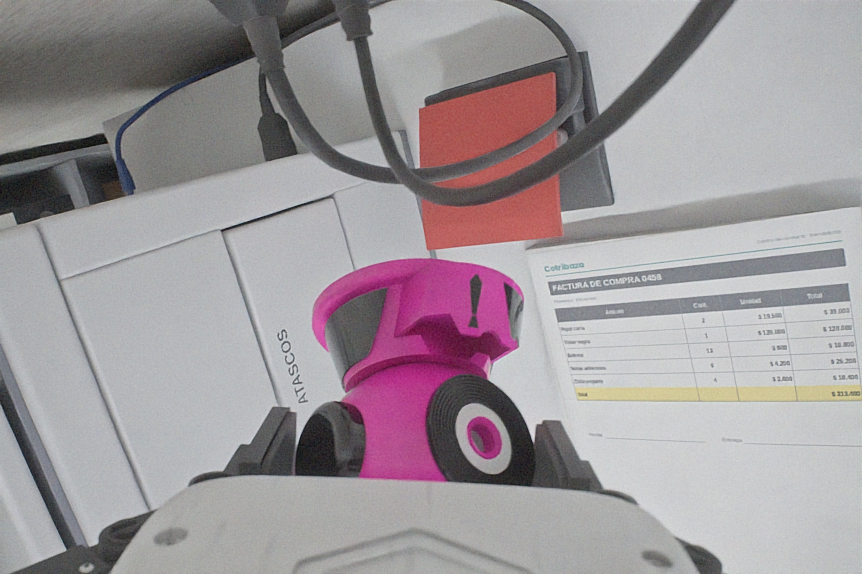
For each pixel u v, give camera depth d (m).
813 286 0.390
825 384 0.404
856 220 0.364
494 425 0.192
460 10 0.475
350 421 0.181
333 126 0.580
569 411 0.522
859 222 0.364
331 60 0.556
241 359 0.397
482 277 0.202
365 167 0.240
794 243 0.388
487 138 0.430
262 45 0.212
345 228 0.472
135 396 0.344
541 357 0.539
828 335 0.394
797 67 0.369
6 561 0.330
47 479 0.310
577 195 0.466
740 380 0.435
